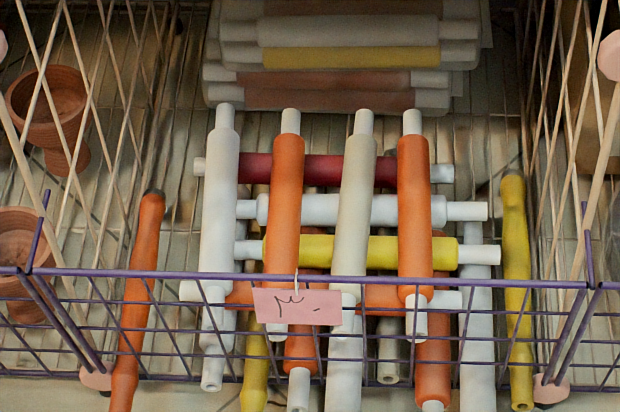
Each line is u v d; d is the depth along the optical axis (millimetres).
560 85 1078
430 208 924
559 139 1087
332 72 1028
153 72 1106
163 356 949
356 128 976
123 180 1063
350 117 1107
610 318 932
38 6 1208
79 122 970
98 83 1139
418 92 1055
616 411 913
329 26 984
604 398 921
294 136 962
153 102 1122
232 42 1061
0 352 920
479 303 911
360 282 705
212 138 964
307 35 987
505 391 926
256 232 992
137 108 1082
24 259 902
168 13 1158
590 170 1018
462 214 949
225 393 928
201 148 1086
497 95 1122
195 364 944
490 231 1023
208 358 892
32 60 1159
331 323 740
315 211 945
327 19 989
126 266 969
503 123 1100
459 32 991
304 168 972
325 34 987
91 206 1008
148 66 1152
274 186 932
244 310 976
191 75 1144
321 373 872
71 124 962
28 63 1157
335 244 900
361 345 897
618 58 602
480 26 987
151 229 968
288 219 908
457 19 1065
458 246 924
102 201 1049
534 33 1174
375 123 1102
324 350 951
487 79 1095
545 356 929
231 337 906
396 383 895
